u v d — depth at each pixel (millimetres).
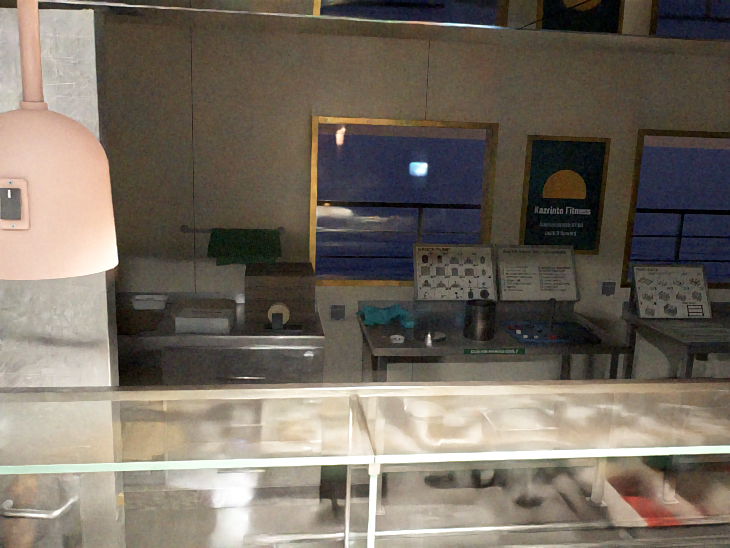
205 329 3106
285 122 3493
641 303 3825
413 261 3662
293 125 3502
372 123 3540
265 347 3126
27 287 1392
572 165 3724
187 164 3474
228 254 3521
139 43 3324
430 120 3578
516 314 3800
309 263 3590
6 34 1290
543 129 3678
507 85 3602
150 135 3421
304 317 3325
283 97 3466
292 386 1336
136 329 3123
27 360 1426
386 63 3497
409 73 3523
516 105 3631
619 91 3689
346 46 3454
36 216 592
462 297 3643
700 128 3794
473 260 3710
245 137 3483
